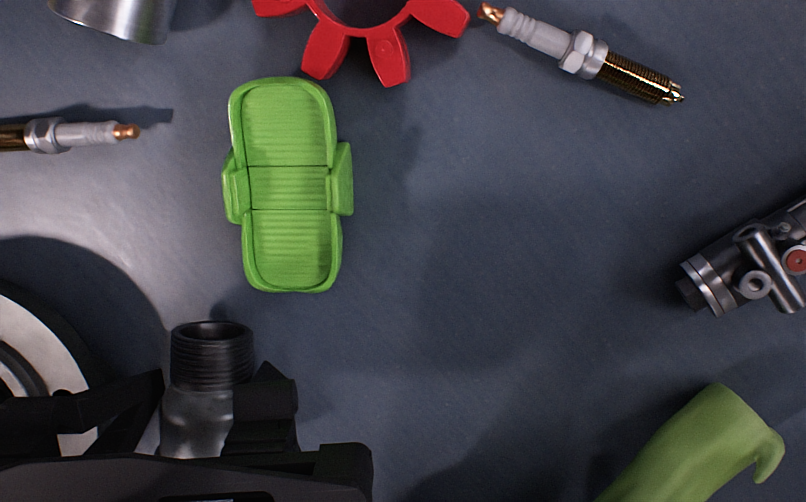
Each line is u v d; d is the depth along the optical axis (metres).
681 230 0.265
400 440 0.309
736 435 0.253
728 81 0.247
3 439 0.225
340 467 0.194
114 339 0.313
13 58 0.280
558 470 0.303
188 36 0.268
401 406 0.304
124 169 0.288
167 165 0.285
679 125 0.254
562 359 0.287
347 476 0.189
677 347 0.279
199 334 0.297
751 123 0.250
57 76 0.280
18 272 0.309
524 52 0.254
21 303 0.280
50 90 0.282
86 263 0.303
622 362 0.284
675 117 0.253
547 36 0.238
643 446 0.271
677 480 0.254
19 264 0.308
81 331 0.314
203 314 0.303
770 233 0.236
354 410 0.307
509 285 0.281
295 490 0.184
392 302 0.290
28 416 0.227
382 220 0.280
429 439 0.307
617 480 0.266
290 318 0.298
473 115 0.263
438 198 0.274
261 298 0.297
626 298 0.276
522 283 0.280
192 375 0.273
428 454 0.309
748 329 0.273
